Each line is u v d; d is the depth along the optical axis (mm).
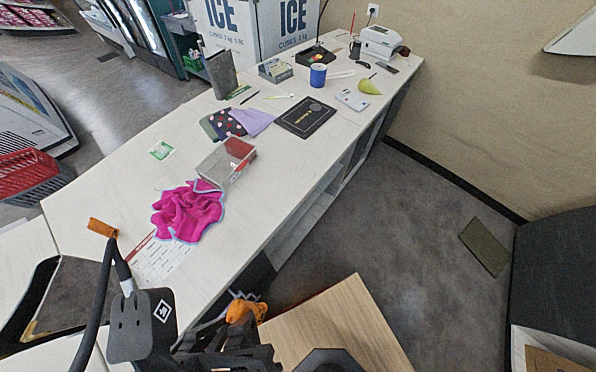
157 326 118
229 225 541
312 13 1400
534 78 922
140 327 115
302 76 986
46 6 3722
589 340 791
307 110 806
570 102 901
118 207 551
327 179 1120
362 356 476
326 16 1476
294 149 703
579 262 929
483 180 1534
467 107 1276
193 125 761
